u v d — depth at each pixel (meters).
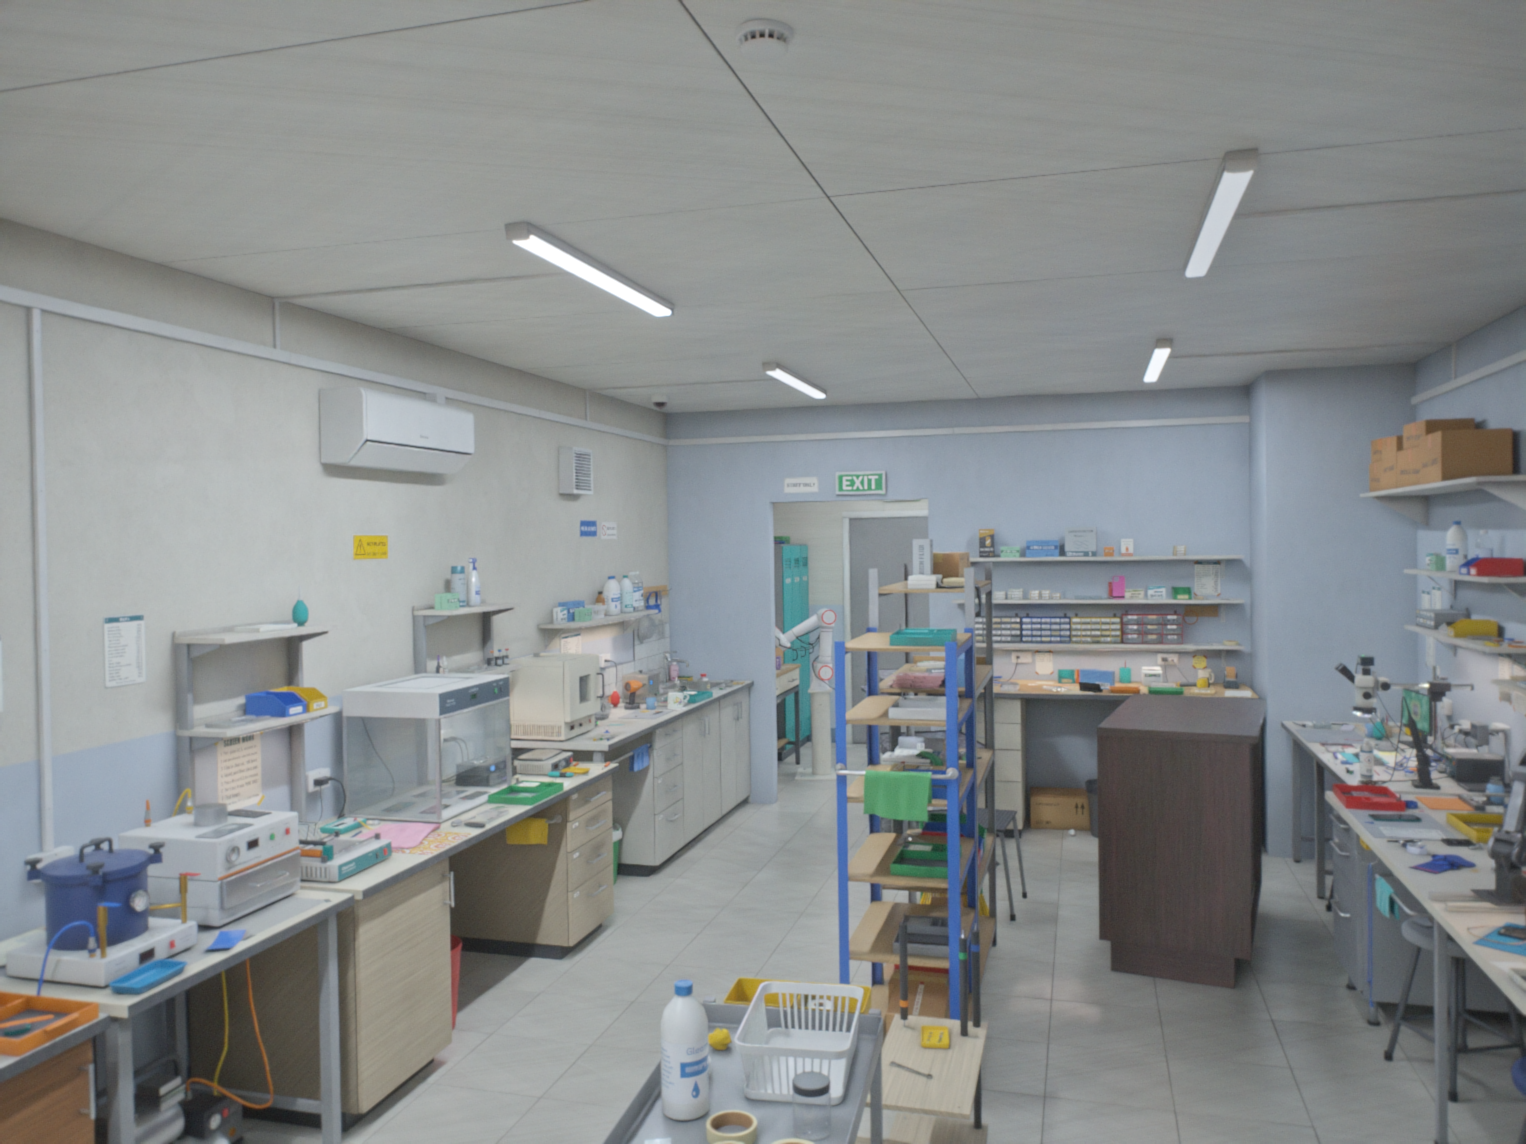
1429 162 2.830
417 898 3.826
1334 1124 3.514
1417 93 2.381
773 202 3.081
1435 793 4.570
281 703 3.913
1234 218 3.267
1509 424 4.838
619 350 5.406
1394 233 3.498
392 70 2.185
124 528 3.497
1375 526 6.253
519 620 5.936
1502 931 2.956
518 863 5.034
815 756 8.796
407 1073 3.759
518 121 2.458
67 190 2.881
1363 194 3.089
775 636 8.623
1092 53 2.159
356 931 3.523
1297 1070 3.869
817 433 7.765
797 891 5.928
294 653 4.190
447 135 2.536
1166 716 5.015
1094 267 3.882
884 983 4.376
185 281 3.746
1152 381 6.447
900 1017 3.414
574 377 6.264
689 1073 2.033
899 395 7.264
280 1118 3.621
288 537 4.218
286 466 4.212
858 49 2.126
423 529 5.081
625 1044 4.151
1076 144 2.660
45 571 3.211
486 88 2.278
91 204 3.000
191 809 3.452
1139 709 5.228
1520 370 4.710
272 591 4.132
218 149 2.602
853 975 4.775
